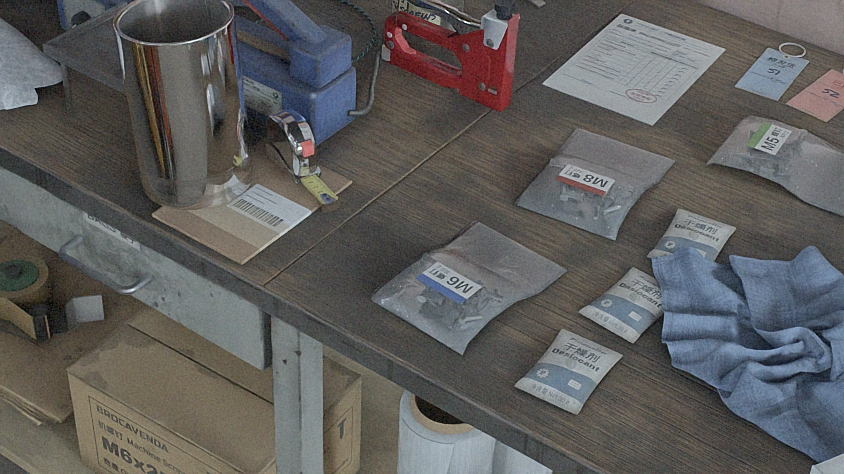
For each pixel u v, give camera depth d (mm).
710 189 1568
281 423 1576
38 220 1678
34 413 2104
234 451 1829
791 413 1273
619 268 1455
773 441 1274
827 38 1810
